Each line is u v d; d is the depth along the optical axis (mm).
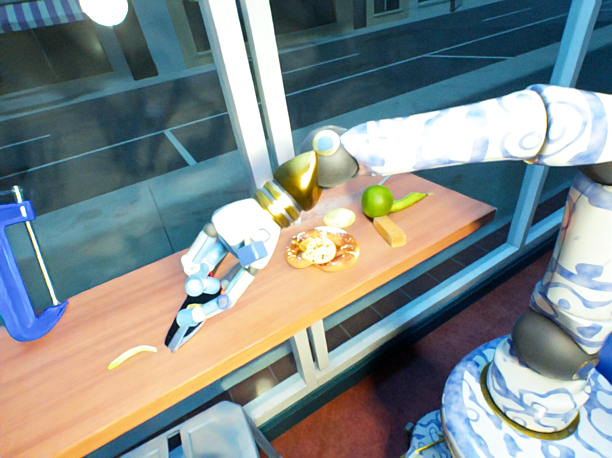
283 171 361
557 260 435
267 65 703
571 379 501
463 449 573
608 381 626
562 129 308
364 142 348
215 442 681
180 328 540
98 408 450
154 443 697
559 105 306
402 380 1479
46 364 529
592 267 397
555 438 550
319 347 1281
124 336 553
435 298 1587
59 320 612
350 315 1653
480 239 1975
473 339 1590
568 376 481
